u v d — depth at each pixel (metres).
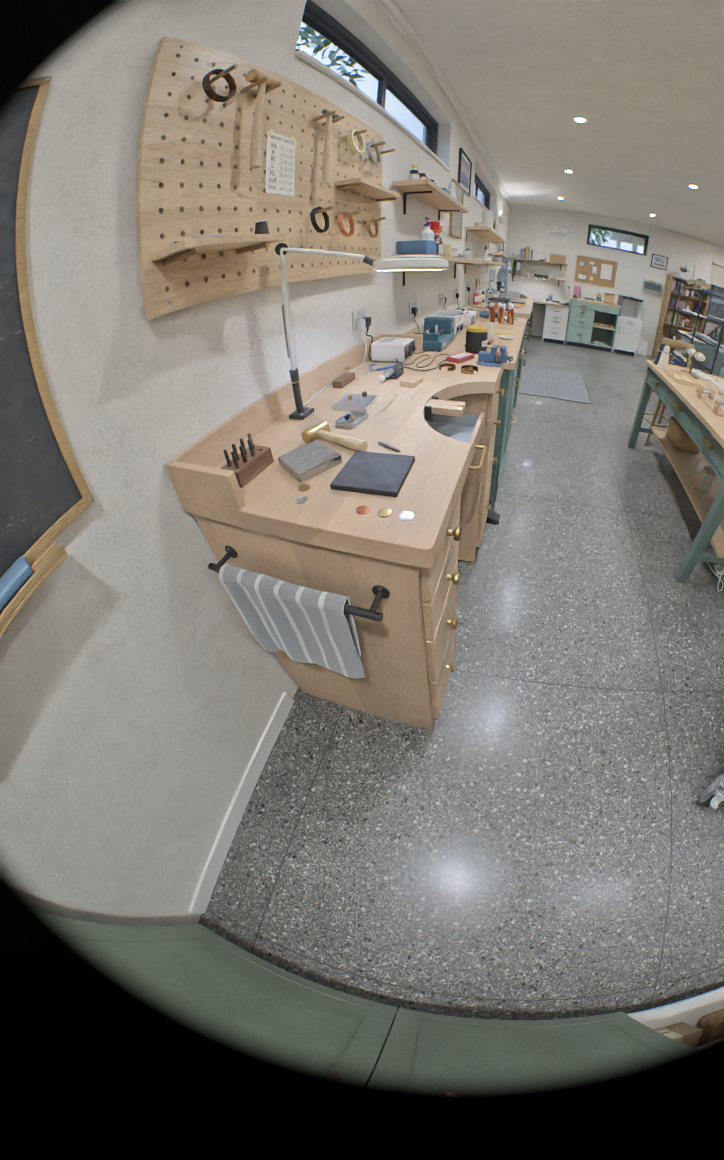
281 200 0.619
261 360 0.787
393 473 0.659
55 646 0.286
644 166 2.223
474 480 1.466
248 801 0.743
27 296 0.175
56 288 0.227
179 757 0.530
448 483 0.661
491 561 1.752
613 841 0.718
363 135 0.804
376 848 0.706
